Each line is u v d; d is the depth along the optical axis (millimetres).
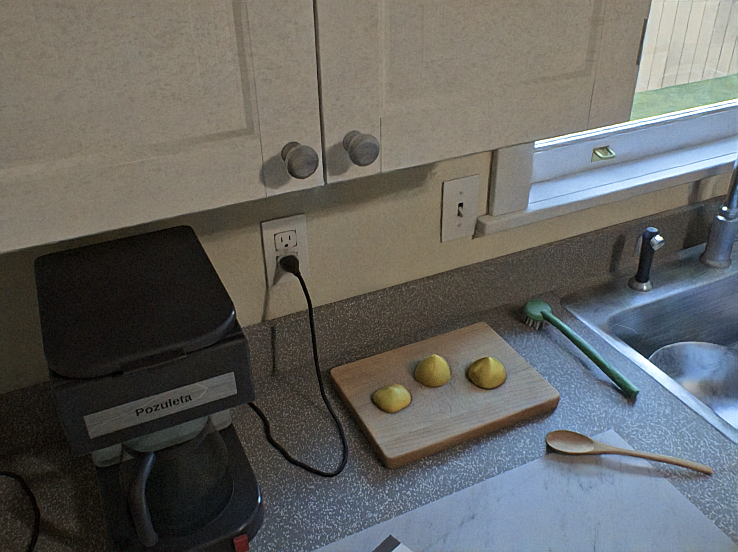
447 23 647
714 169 1379
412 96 676
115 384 674
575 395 1099
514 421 1045
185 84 571
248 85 595
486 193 1192
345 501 930
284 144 633
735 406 1320
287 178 651
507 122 731
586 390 1108
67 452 1014
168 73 561
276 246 1053
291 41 591
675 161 1393
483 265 1245
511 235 1265
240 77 594
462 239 1218
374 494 940
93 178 574
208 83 580
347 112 645
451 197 1156
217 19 562
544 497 928
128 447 786
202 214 982
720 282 1385
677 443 1009
